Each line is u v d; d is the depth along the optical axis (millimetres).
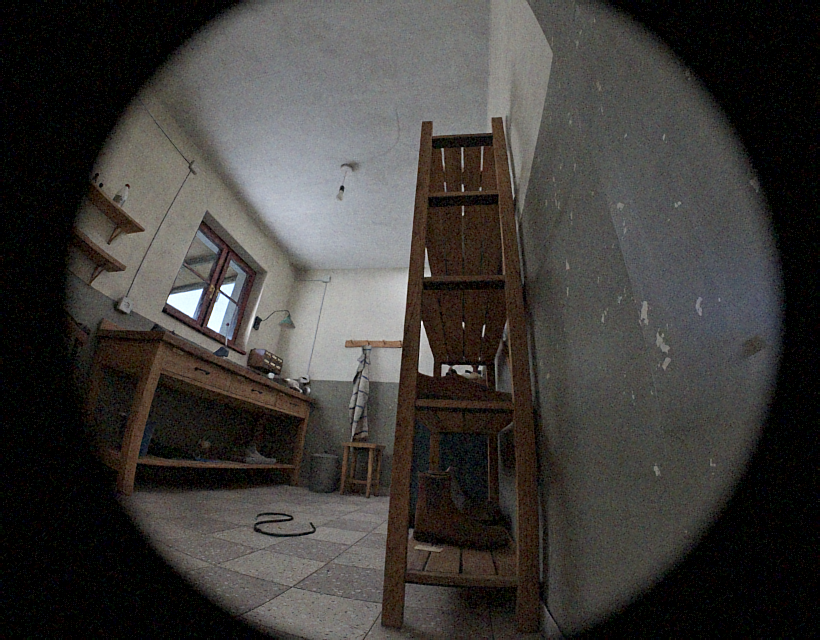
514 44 907
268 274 3381
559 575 493
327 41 1631
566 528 485
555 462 576
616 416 341
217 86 1845
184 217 2243
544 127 638
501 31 1169
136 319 1857
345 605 651
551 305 625
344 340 3459
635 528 275
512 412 756
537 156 714
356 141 2268
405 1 1435
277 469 2862
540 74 635
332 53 1696
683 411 135
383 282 3731
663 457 245
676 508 131
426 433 1722
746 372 97
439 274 1523
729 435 103
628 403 315
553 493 577
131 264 1813
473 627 575
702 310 125
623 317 331
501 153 1121
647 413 277
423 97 1942
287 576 779
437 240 1286
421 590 779
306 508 1823
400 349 3338
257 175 2579
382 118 2092
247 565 804
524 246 900
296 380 3322
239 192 2762
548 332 648
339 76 1826
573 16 241
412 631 552
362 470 2859
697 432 124
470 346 1438
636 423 296
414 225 1018
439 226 1208
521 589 575
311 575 813
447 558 725
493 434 1514
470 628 571
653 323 164
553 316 611
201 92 1871
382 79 1843
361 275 3814
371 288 3715
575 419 478
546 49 570
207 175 2453
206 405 2467
